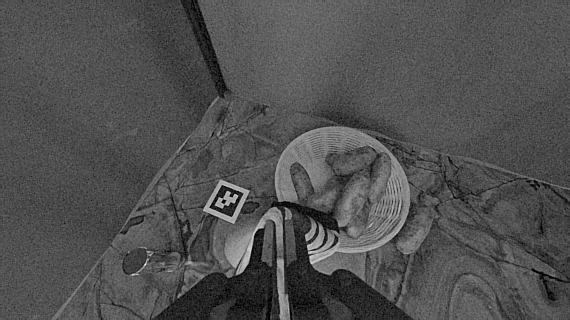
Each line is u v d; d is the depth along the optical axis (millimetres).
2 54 203
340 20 318
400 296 331
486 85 316
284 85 469
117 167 358
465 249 363
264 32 375
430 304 324
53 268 301
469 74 309
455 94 344
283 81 460
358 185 314
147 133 393
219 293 78
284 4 322
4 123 217
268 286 82
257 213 405
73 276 334
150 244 380
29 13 208
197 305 74
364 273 348
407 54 322
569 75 266
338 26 326
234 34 412
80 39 252
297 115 532
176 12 369
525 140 372
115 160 351
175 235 387
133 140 372
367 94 408
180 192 431
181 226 395
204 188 434
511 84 300
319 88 447
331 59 379
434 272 347
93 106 293
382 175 361
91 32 259
